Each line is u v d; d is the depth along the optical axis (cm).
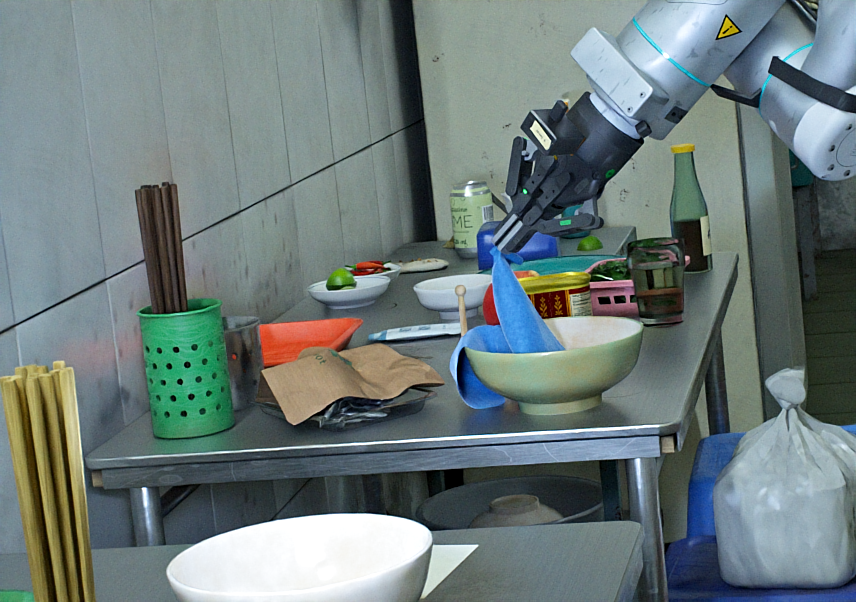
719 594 216.4
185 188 254.1
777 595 214.2
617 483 310.3
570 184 206.2
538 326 208.4
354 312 274.3
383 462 202.1
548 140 198.6
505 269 209.5
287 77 301.9
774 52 202.1
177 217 211.3
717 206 364.7
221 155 268.9
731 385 368.8
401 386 212.6
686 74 200.2
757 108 204.6
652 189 366.0
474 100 368.7
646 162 365.5
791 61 200.7
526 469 376.9
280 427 211.8
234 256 271.0
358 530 149.1
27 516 119.4
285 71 301.1
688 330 239.7
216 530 255.6
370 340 253.6
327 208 317.9
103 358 223.7
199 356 210.5
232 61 276.7
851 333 560.1
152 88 245.4
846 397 488.8
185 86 257.1
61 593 120.1
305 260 303.7
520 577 154.5
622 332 212.7
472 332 211.3
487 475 378.2
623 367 203.6
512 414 207.0
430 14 367.8
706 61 199.8
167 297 211.7
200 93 262.5
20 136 206.7
